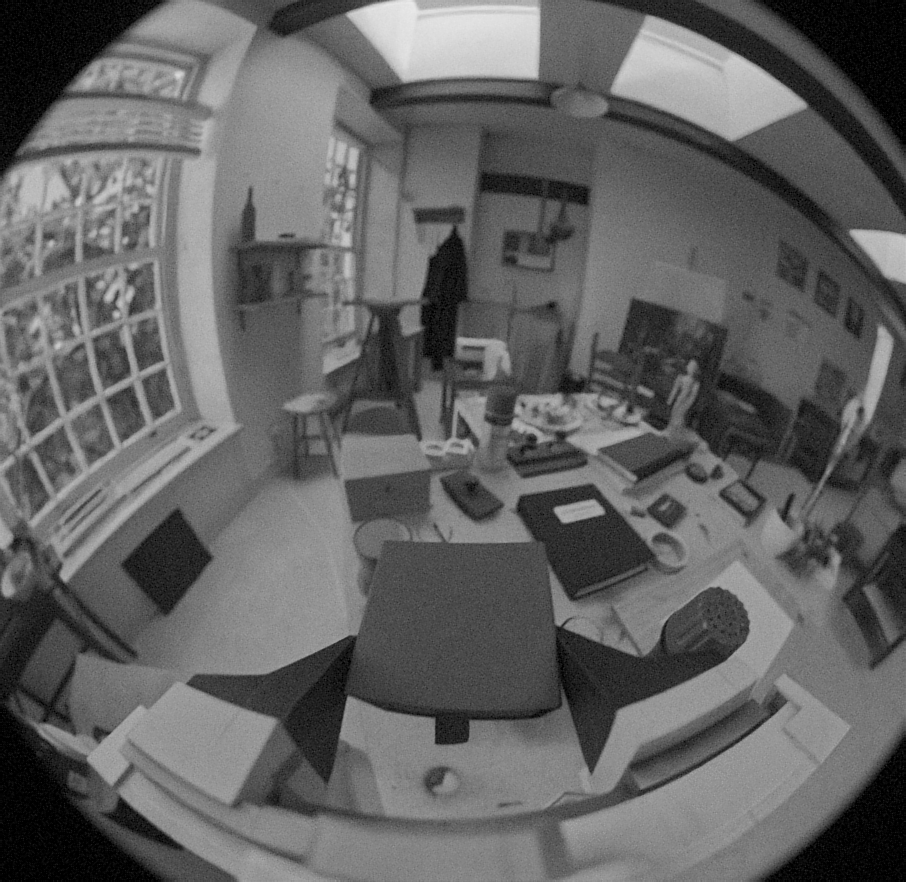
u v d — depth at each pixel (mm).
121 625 541
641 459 697
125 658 494
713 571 432
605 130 1585
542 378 3025
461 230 2554
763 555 461
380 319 1921
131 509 703
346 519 528
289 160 1034
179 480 963
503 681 80
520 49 904
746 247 1859
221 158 652
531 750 222
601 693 53
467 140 2037
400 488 520
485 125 1941
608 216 2181
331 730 61
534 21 676
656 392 2189
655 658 60
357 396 2114
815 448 2578
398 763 202
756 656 256
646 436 818
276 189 1065
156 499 833
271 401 1578
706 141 1008
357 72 983
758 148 756
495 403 620
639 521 578
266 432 1577
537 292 3043
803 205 887
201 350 1123
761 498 608
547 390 3047
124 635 540
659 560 455
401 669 85
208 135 555
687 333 2011
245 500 1428
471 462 707
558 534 489
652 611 375
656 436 827
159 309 936
